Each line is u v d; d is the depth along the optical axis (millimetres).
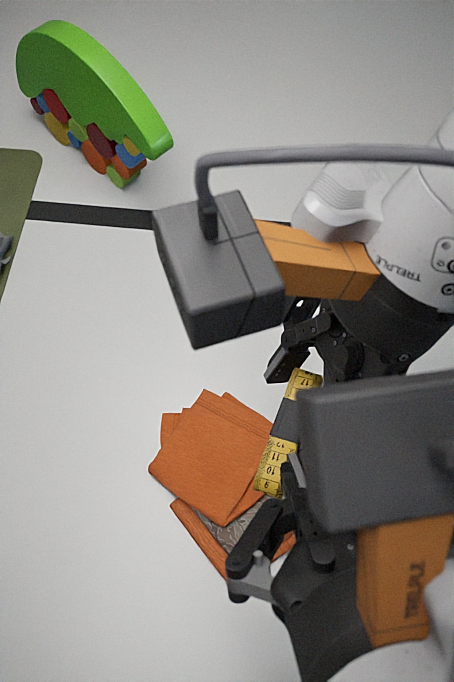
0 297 835
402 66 1053
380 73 1045
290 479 413
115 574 676
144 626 653
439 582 247
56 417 759
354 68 1050
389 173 943
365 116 998
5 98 1011
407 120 995
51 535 694
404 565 243
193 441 733
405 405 224
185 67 1048
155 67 1048
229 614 658
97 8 1118
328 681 272
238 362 795
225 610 660
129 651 642
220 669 635
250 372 789
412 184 334
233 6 1123
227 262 304
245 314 303
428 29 1098
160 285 848
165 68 1047
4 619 655
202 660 638
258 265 303
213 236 310
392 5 1128
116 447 742
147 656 640
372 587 254
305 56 1063
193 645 645
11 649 642
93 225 894
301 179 936
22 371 787
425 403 225
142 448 742
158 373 787
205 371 789
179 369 790
